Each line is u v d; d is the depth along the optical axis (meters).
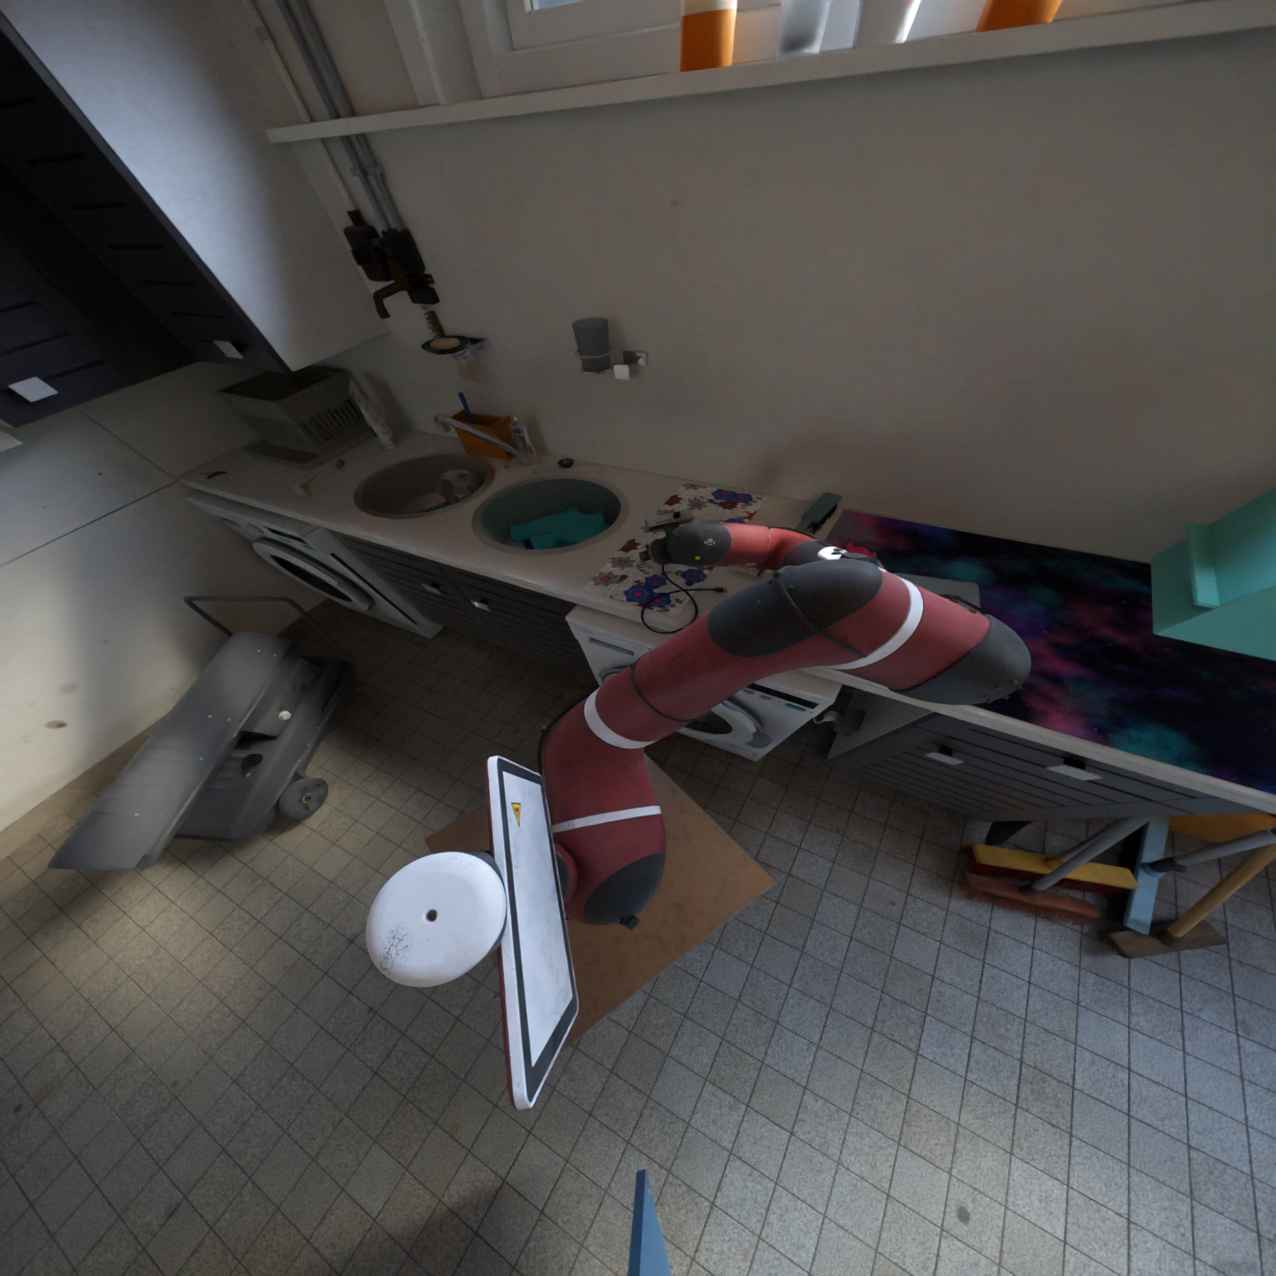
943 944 1.175
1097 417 0.701
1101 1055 1.024
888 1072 1.035
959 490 0.902
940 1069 1.031
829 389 0.830
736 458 1.059
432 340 1.055
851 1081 1.031
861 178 0.578
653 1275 0.720
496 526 1.238
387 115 0.702
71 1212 1.002
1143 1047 1.027
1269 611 0.484
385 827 1.488
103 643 1.477
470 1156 1.006
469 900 0.253
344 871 1.411
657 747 1.588
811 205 0.620
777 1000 1.131
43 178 0.774
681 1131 1.003
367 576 1.538
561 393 1.100
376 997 1.202
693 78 0.539
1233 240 0.504
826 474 0.996
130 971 1.286
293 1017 1.189
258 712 1.420
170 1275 0.934
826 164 0.580
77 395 0.975
